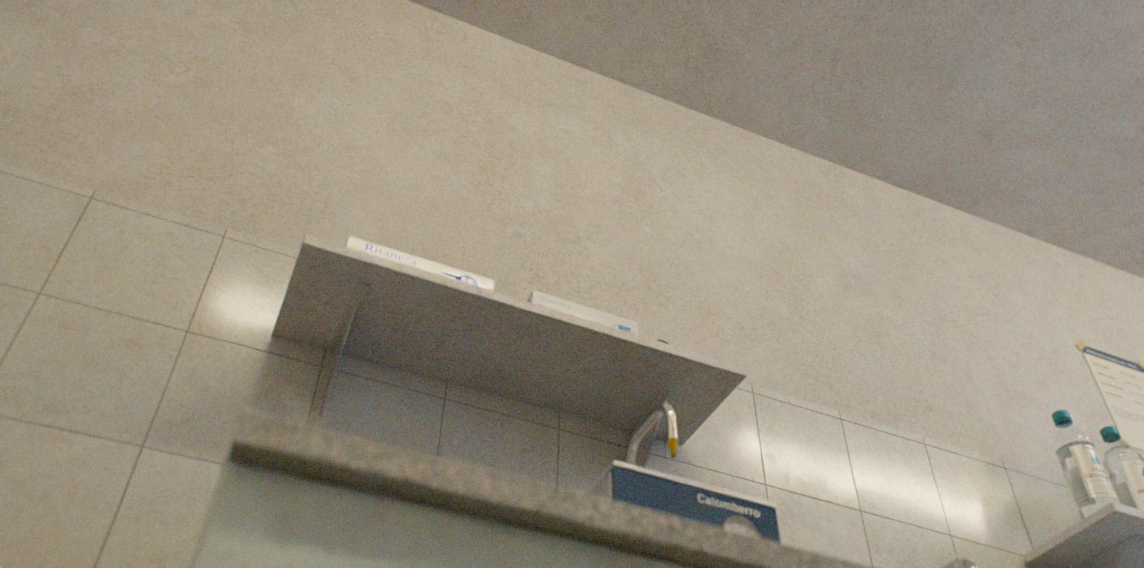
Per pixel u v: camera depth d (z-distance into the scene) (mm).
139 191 1595
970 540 1857
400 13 2209
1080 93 2409
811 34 2299
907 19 2267
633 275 1961
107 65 1743
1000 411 2172
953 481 1945
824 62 2354
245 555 691
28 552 1181
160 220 1565
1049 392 2298
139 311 1445
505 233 1886
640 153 2245
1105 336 2568
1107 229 2732
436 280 1420
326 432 752
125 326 1421
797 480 1772
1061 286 2645
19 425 1272
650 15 2269
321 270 1403
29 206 1485
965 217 2678
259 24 1983
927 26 2280
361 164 1845
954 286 2428
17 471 1235
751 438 1792
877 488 1844
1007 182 2616
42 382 1320
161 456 1319
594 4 2251
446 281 1427
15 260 1419
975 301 2423
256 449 724
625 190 2131
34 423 1281
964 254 2548
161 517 1268
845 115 2465
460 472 778
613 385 1586
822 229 2352
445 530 766
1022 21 2269
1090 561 1855
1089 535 1794
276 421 741
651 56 2349
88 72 1715
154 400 1366
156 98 1740
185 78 1801
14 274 1404
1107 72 2365
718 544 838
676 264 2039
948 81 2388
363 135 1899
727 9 2255
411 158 1913
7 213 1463
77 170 1572
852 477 1835
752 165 2408
